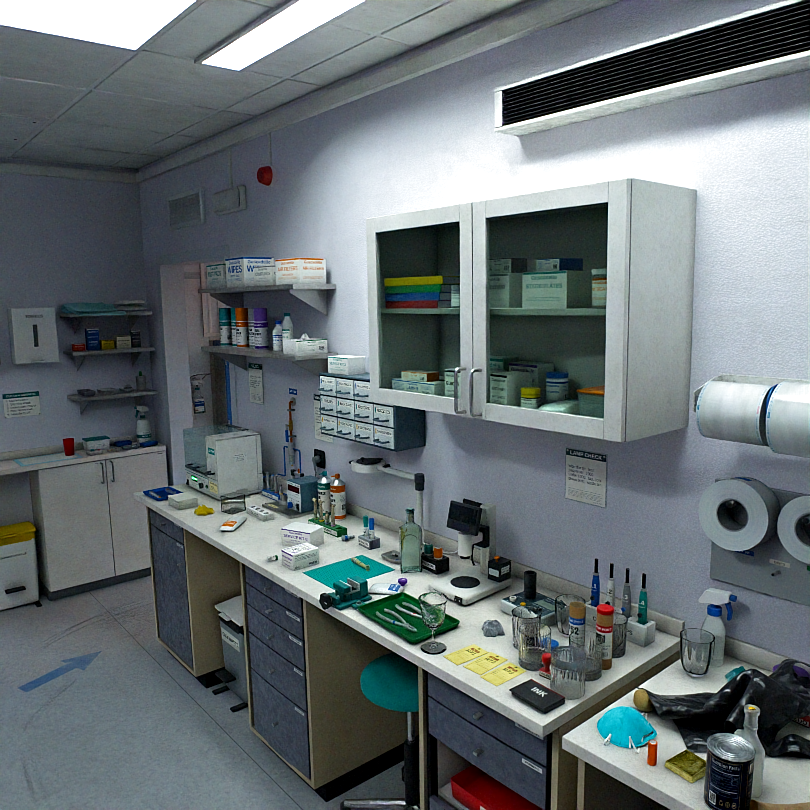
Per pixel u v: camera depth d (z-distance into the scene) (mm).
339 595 2224
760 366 1730
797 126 1603
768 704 1477
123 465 4574
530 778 1703
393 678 2347
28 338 4281
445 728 1934
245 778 2739
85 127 3555
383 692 2273
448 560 2484
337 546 2754
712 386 1666
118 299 4727
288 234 3343
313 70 2761
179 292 4689
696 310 1842
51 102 3090
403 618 2115
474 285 2005
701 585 1912
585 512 2188
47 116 3320
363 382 2747
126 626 4060
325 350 3131
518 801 1993
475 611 2161
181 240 4295
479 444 2513
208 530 2967
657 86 1760
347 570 2500
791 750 1423
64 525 4370
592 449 2143
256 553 2688
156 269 4652
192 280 5048
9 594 4268
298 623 2513
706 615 1909
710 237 1792
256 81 2884
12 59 2525
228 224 3800
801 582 1692
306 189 3186
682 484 1926
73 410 4611
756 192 1691
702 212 1801
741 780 1257
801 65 1532
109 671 3556
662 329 1758
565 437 2217
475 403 2052
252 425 3829
